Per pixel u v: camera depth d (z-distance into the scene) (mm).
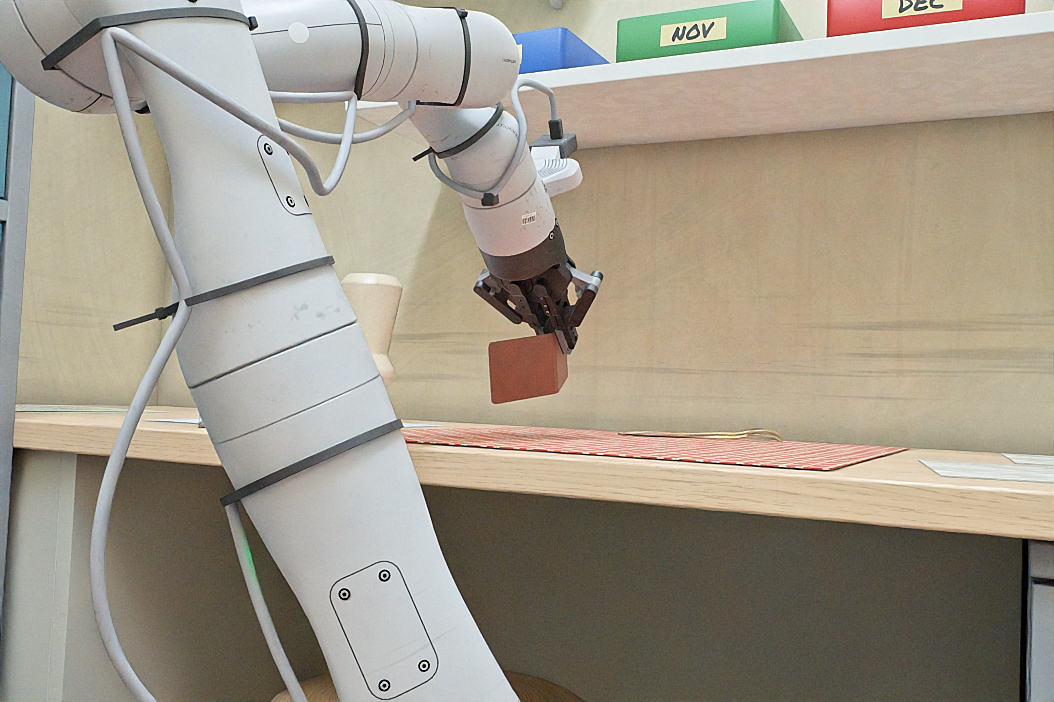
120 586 993
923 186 1172
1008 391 1119
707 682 1189
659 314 1307
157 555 1034
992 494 578
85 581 956
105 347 1599
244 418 481
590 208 1360
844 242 1208
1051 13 886
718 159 1284
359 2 646
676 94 1109
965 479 636
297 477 482
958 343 1145
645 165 1328
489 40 740
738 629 1176
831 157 1221
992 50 936
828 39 972
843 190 1212
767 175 1254
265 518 492
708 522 1200
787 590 1154
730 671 1177
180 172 470
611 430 1327
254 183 485
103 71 489
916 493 596
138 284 1656
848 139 1213
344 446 484
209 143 473
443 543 1361
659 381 1301
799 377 1222
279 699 971
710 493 652
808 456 806
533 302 953
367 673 488
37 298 1488
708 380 1273
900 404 1169
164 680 1046
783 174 1246
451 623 502
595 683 1251
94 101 510
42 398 1498
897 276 1179
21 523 973
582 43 1149
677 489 662
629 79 1064
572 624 1270
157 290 1692
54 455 958
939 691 1076
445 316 1452
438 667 495
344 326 507
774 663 1155
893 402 1172
